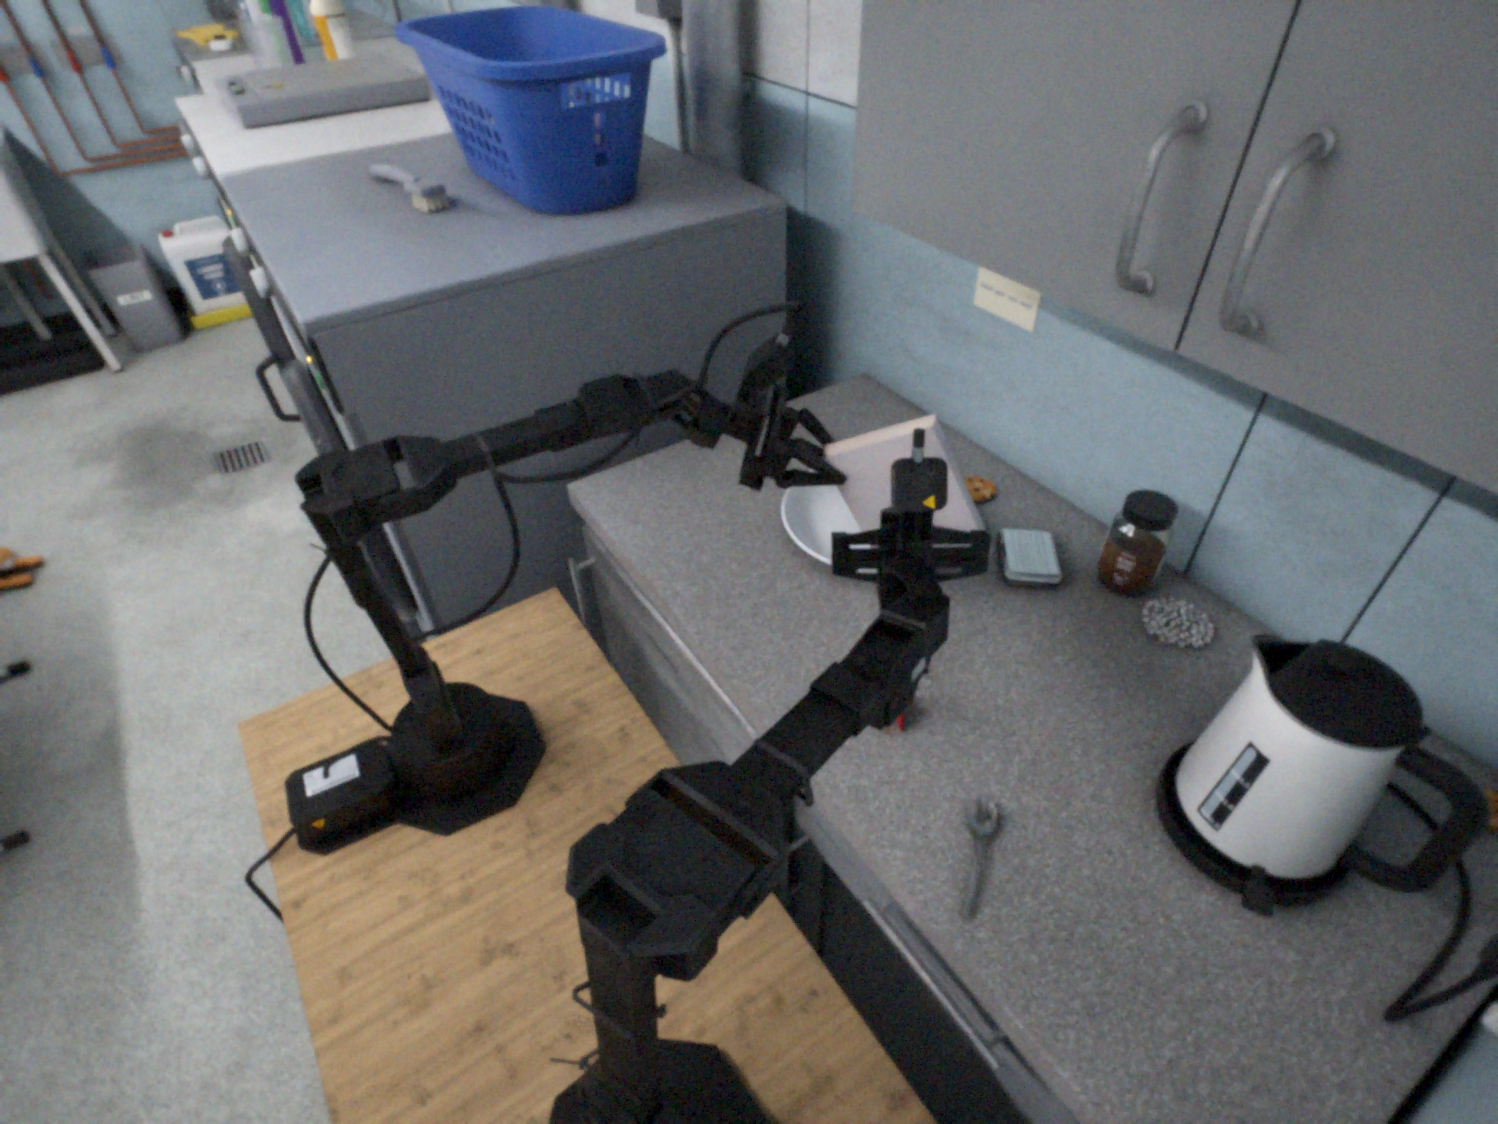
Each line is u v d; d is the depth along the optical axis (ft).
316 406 4.412
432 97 6.224
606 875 1.542
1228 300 1.938
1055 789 2.885
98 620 7.857
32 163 11.235
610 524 4.046
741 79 4.850
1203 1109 2.161
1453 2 1.518
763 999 2.721
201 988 5.306
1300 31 1.731
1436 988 2.371
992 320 4.077
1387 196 1.716
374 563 4.564
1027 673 3.281
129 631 7.738
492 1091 2.538
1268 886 2.545
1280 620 3.394
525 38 4.862
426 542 4.272
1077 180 2.300
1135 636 3.417
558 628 4.014
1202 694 3.184
